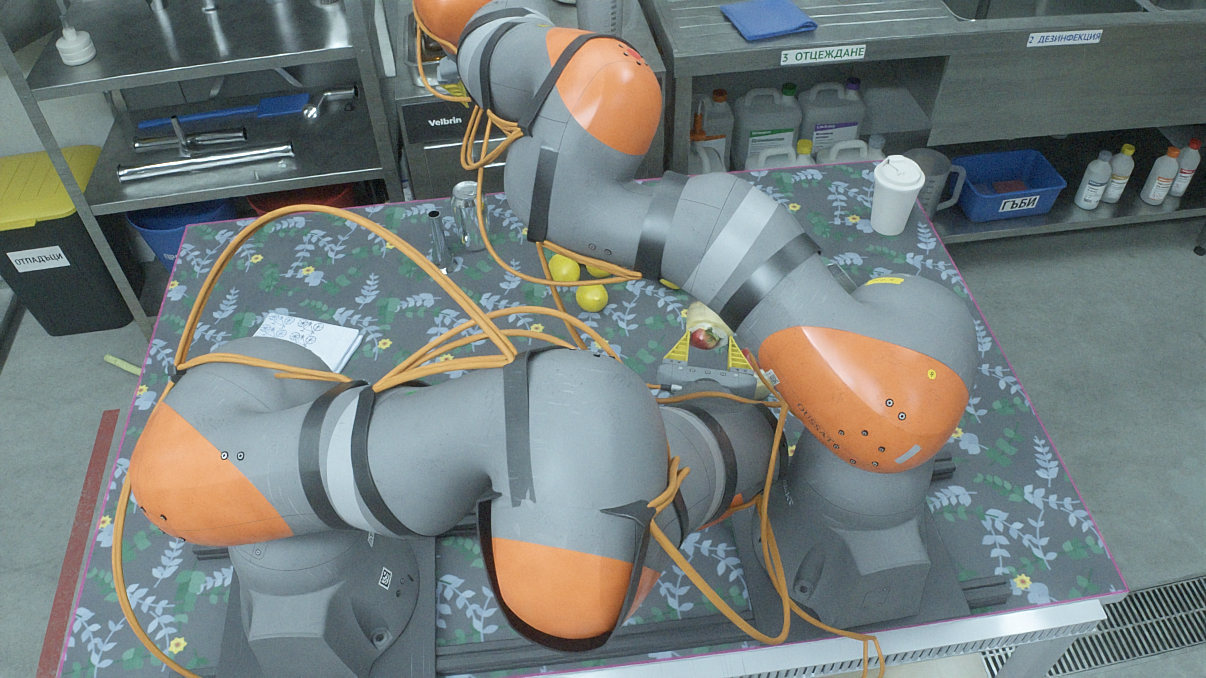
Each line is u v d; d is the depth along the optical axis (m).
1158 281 2.684
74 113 2.482
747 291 0.920
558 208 0.961
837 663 1.159
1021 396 1.438
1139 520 2.113
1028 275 2.717
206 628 1.204
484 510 0.702
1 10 1.959
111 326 2.664
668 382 1.232
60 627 2.006
